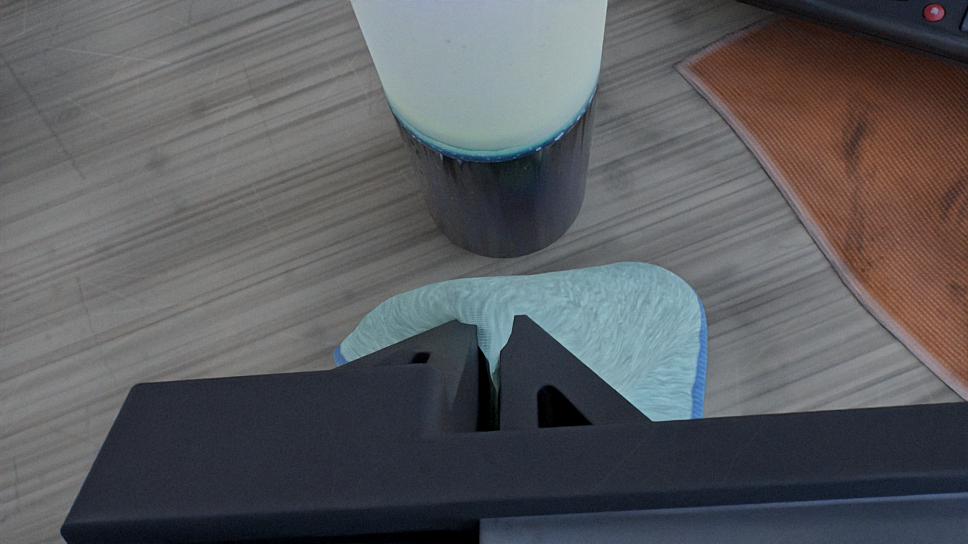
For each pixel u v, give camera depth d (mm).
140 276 275
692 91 279
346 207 276
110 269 277
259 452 68
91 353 268
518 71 158
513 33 145
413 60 157
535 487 62
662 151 273
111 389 263
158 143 291
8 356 270
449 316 124
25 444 260
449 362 97
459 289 126
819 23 264
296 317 266
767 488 60
